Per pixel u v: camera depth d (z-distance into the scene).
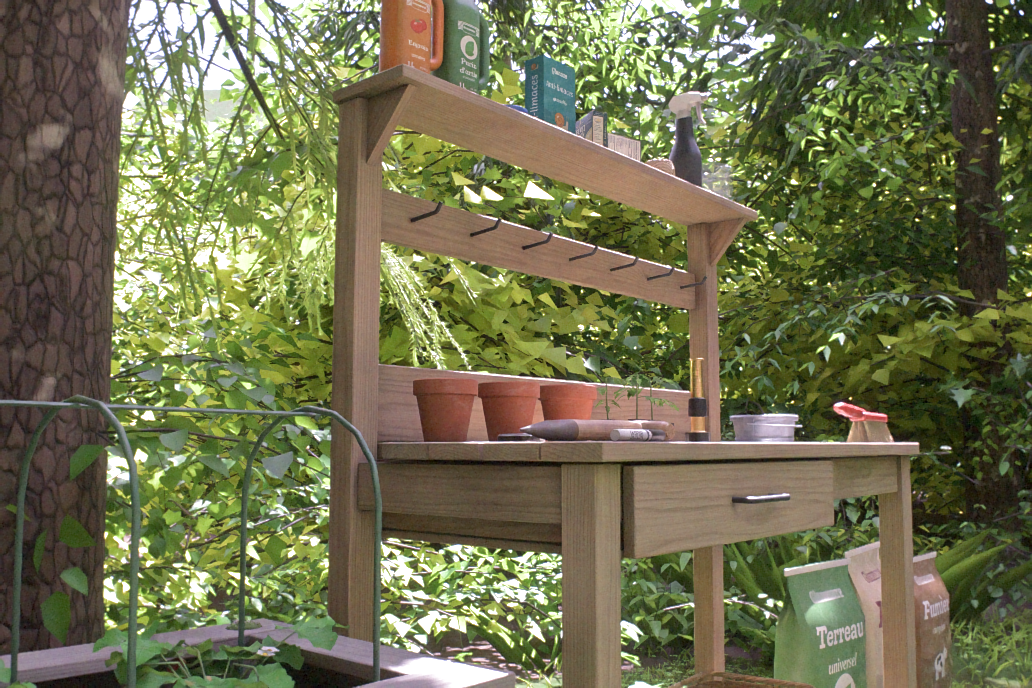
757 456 1.421
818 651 2.261
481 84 1.670
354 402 1.451
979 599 4.192
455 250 1.696
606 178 1.972
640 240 7.858
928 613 2.837
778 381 8.288
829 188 8.359
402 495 1.372
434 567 3.735
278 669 0.998
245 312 6.171
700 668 2.246
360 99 1.507
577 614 1.132
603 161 1.855
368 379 1.476
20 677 1.018
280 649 1.094
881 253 7.478
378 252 1.512
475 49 1.628
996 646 3.568
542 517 1.196
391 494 1.387
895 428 8.801
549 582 3.843
